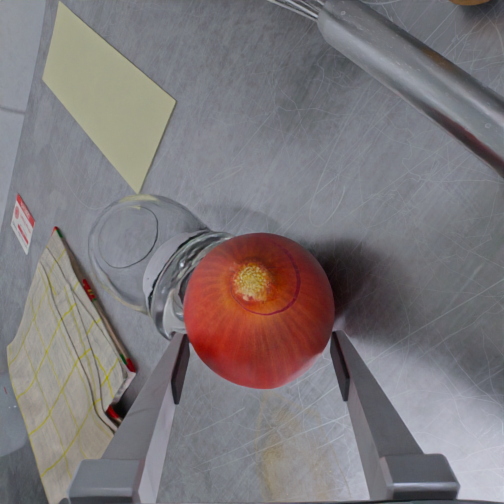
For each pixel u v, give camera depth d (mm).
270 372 156
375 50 157
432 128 169
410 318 178
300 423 219
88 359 344
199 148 263
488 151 139
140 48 301
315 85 205
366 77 187
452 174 165
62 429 382
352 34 162
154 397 146
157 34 287
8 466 529
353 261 195
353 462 199
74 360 357
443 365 170
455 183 164
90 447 338
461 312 164
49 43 402
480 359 160
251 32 231
